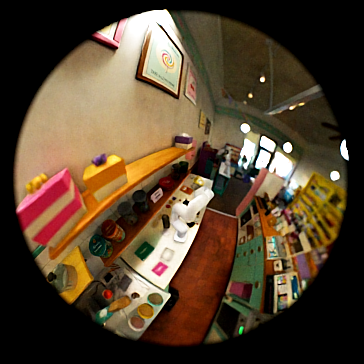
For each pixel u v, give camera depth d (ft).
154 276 1.019
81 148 0.442
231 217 5.932
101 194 0.598
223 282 1.511
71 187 0.279
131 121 1.045
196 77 1.727
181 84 1.471
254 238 2.276
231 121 9.085
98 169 0.542
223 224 5.417
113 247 0.780
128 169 1.220
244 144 9.851
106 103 0.460
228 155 6.326
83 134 0.397
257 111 5.379
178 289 1.446
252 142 9.042
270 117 4.428
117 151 1.064
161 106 1.457
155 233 2.326
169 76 0.930
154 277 0.989
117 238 0.861
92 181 0.467
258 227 2.544
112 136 0.858
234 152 11.389
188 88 1.817
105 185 0.635
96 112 0.413
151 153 1.923
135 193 1.511
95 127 0.522
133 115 1.009
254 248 1.811
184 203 3.542
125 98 0.663
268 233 1.696
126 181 0.914
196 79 1.831
